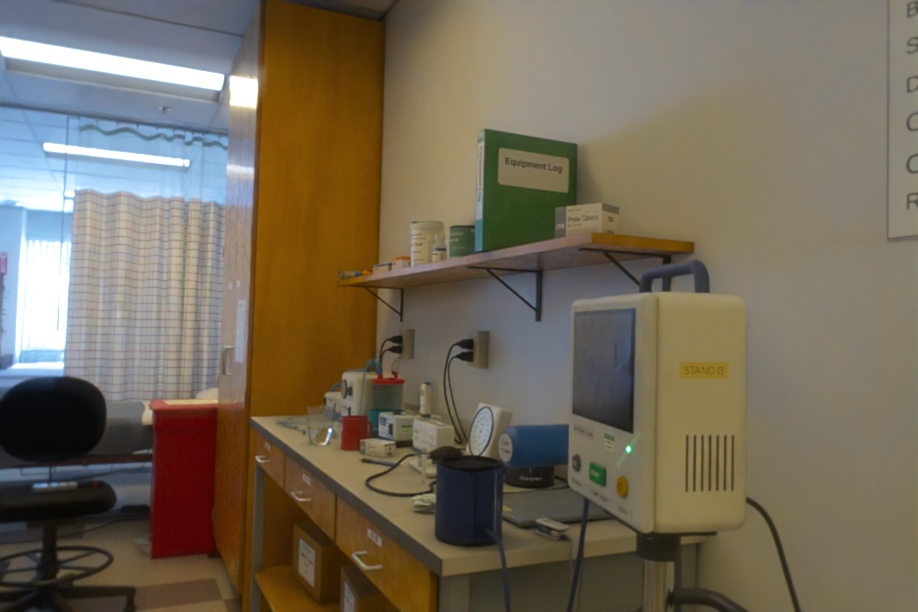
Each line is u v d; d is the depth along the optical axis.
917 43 1.061
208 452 3.843
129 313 5.185
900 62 1.083
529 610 1.273
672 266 0.884
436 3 2.775
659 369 0.771
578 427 0.945
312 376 3.131
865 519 1.107
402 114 3.072
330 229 3.181
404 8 3.104
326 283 3.168
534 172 1.783
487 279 2.291
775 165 1.288
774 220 1.285
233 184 3.623
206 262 5.377
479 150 1.747
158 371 5.273
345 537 1.655
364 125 3.260
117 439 4.088
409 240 2.935
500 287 2.209
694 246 1.463
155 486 3.728
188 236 5.283
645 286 0.963
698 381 0.775
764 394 1.289
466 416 2.388
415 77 2.949
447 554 1.172
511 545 1.231
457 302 2.489
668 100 1.552
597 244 1.369
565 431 1.467
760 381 1.299
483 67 2.380
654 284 1.569
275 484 3.052
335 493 1.713
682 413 0.770
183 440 3.791
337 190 3.199
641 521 0.763
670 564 0.869
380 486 1.665
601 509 1.432
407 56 3.045
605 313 0.867
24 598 2.801
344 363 3.194
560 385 1.887
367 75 3.272
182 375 5.237
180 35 3.627
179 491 3.776
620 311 0.824
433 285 2.688
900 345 1.068
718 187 1.410
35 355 9.167
